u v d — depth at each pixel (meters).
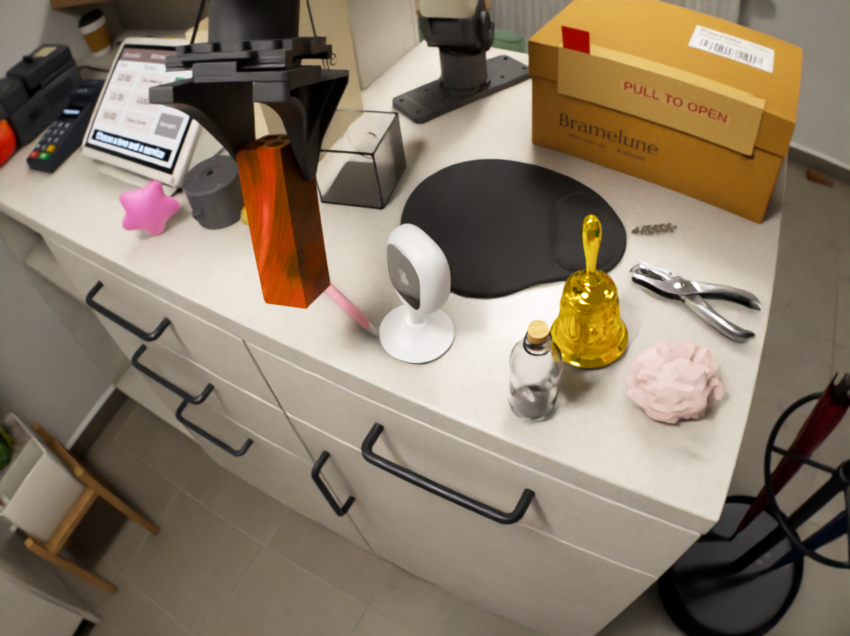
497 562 0.793
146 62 0.708
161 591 1.281
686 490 0.432
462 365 0.523
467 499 0.533
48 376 1.348
